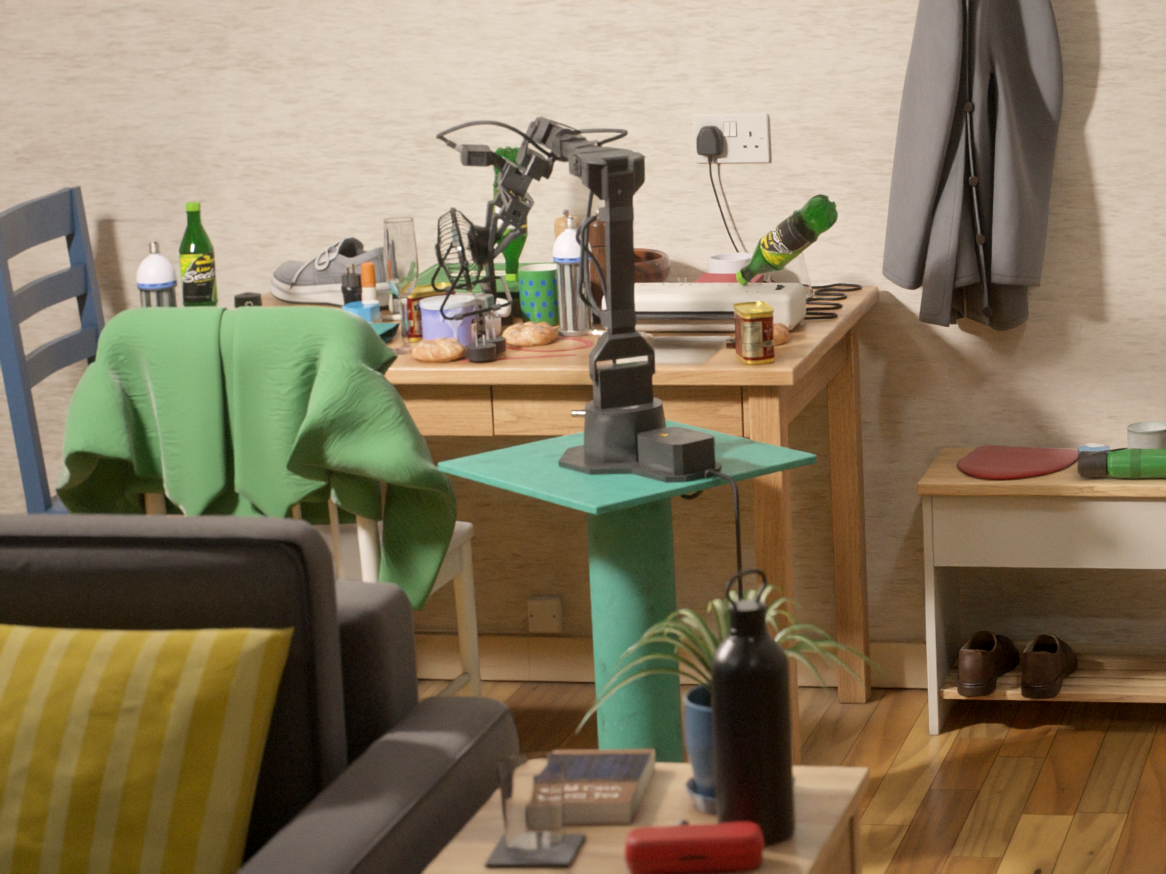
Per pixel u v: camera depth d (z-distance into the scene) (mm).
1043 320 6163
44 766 3821
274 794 4019
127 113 6371
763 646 3782
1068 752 5946
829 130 6154
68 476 5282
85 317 6237
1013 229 5967
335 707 4046
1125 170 6079
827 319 5869
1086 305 6144
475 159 5322
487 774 4104
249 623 3979
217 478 5258
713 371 5481
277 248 6379
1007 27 5985
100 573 3993
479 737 4116
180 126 6359
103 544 4018
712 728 3894
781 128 6168
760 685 3772
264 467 5258
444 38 6237
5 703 3878
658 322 5780
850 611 6227
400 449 5186
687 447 5005
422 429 5636
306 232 6362
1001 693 6040
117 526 4020
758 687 3771
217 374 5237
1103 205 6099
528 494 5000
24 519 4061
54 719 3850
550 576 6428
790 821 3830
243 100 6327
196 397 5243
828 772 4063
